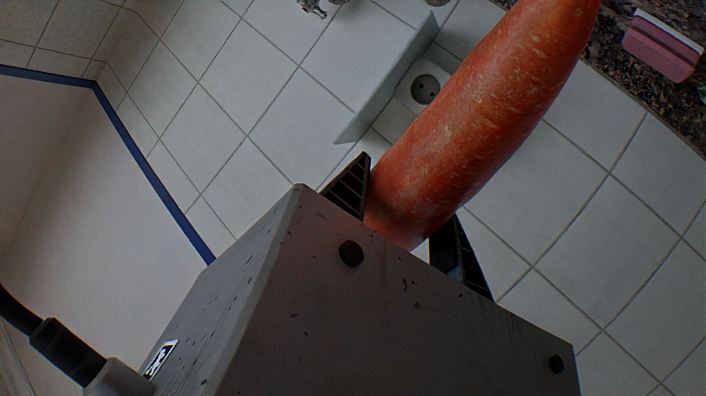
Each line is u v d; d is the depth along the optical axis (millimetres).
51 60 814
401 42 509
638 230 244
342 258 69
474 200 394
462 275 103
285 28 635
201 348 54
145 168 752
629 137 286
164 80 781
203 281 96
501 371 51
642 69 282
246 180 609
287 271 62
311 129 563
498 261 350
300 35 614
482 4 446
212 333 56
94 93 930
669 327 162
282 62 623
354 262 67
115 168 820
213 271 95
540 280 308
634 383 159
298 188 83
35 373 859
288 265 63
